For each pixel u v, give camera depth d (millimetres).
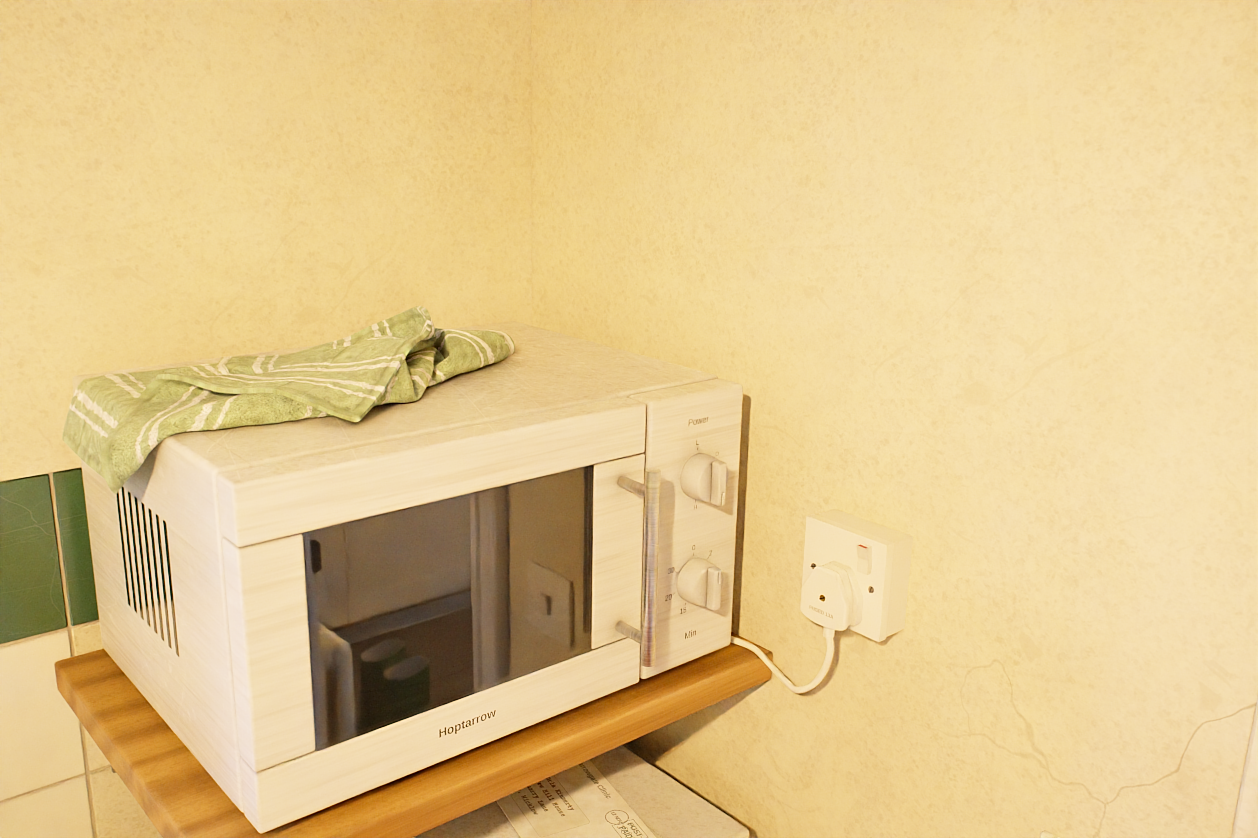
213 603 772
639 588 965
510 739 926
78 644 1051
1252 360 714
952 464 899
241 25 1025
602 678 960
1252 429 721
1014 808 906
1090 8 757
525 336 1167
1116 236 768
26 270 954
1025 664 877
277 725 765
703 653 1039
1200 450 748
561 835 1059
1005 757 904
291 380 860
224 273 1064
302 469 740
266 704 756
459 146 1197
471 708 873
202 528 764
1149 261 754
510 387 957
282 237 1093
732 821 1089
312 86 1080
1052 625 853
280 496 730
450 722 862
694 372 1025
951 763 947
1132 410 779
